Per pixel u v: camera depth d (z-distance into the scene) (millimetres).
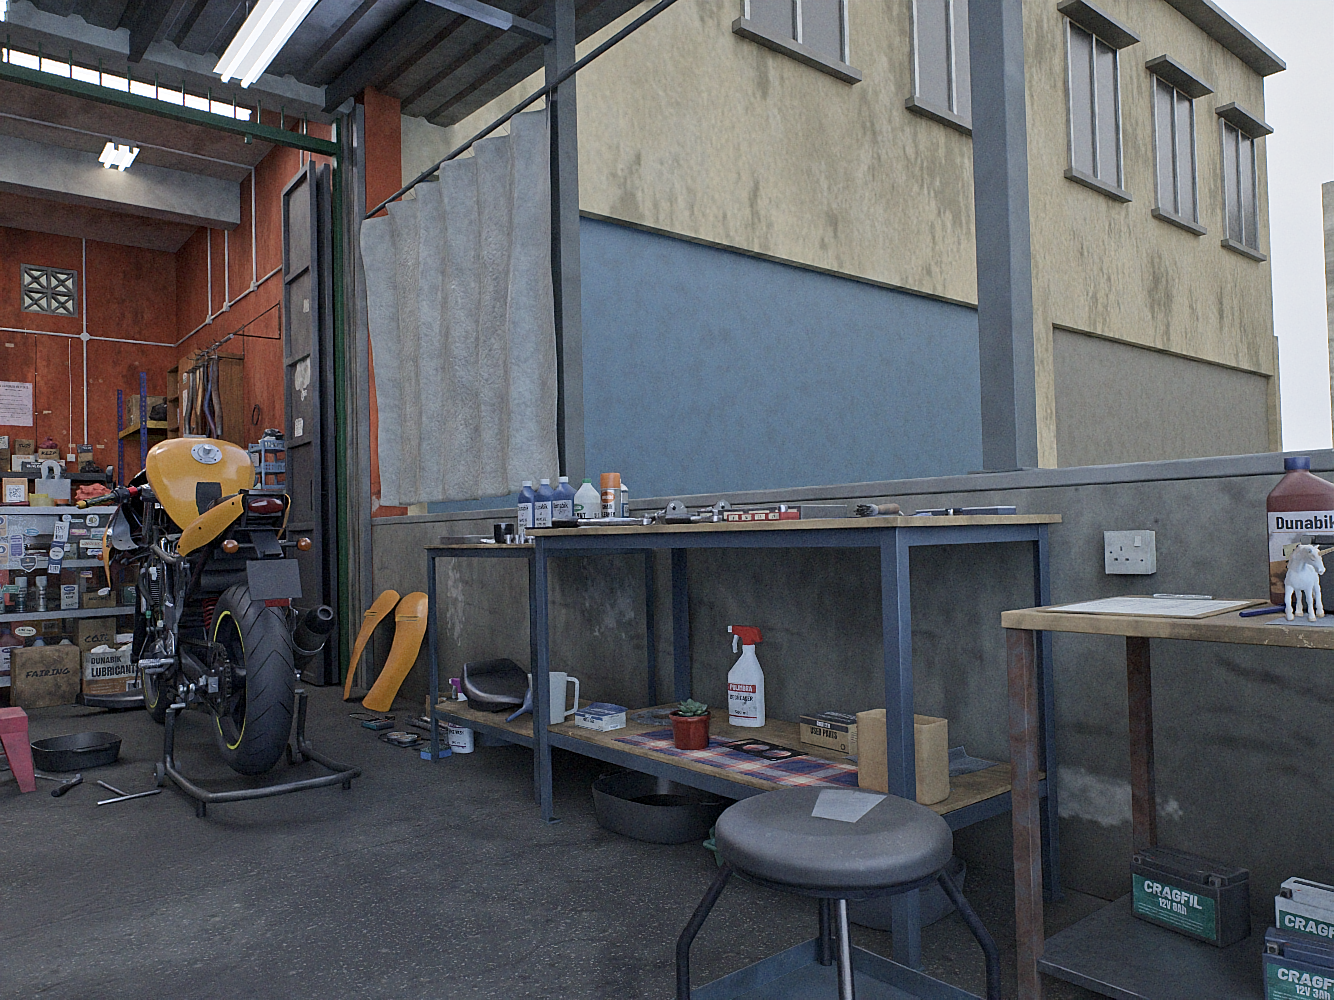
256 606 2913
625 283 6435
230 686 2929
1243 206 13354
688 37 6755
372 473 4950
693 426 6780
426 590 4432
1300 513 1427
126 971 1726
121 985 1671
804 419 7536
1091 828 1964
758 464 7192
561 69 3610
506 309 3898
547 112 3649
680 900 1995
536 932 1851
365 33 4391
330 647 5086
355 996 1610
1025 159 2189
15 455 7455
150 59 4480
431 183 4417
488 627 3968
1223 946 1451
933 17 8668
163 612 3475
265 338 6353
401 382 4728
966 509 2018
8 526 4825
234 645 3186
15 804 2875
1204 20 12446
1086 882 1973
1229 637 1214
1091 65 10591
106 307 8041
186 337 8009
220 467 3532
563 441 3570
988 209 2178
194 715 4303
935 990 1370
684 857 2258
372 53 4503
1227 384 13056
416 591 4517
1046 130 9947
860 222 7921
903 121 8353
